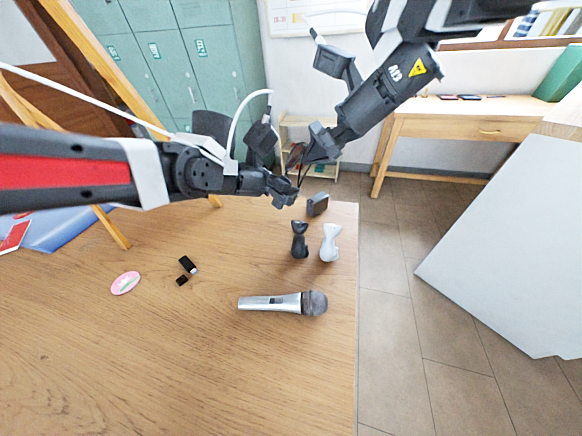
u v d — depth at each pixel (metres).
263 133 0.294
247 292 0.411
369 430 0.753
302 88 1.690
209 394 0.296
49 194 0.111
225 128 0.263
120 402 0.294
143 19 1.258
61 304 0.412
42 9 1.853
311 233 0.522
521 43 1.250
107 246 0.524
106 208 0.633
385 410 0.790
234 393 0.296
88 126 2.291
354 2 1.255
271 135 0.297
